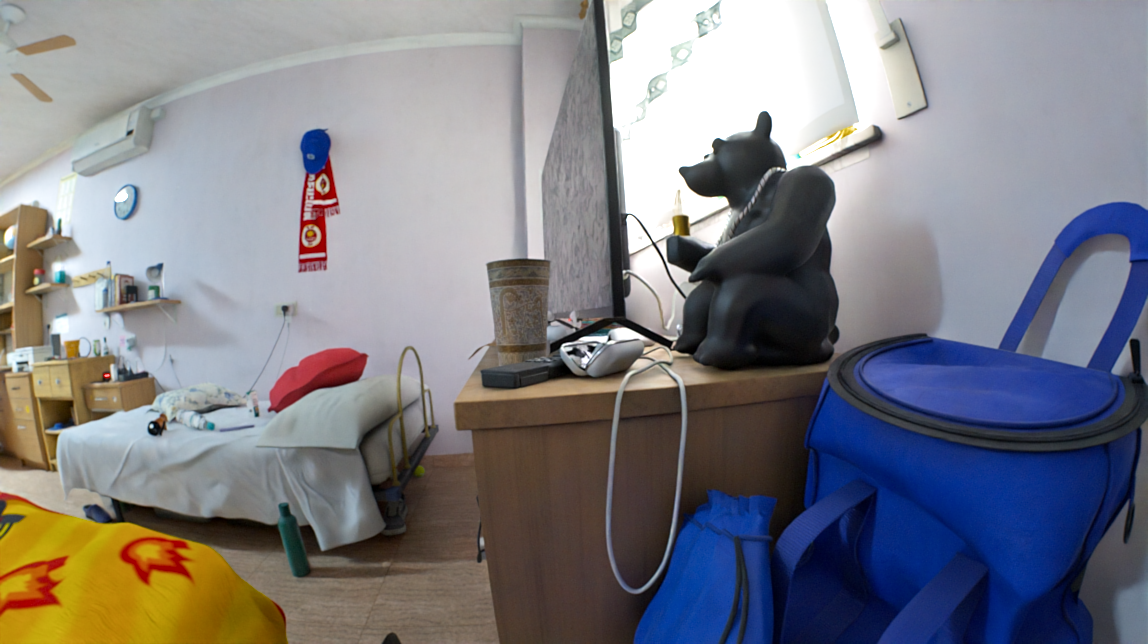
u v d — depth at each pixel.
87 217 1.597
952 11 0.257
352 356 1.586
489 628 0.930
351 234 2.022
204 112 1.762
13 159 1.129
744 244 0.393
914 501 0.199
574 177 0.825
